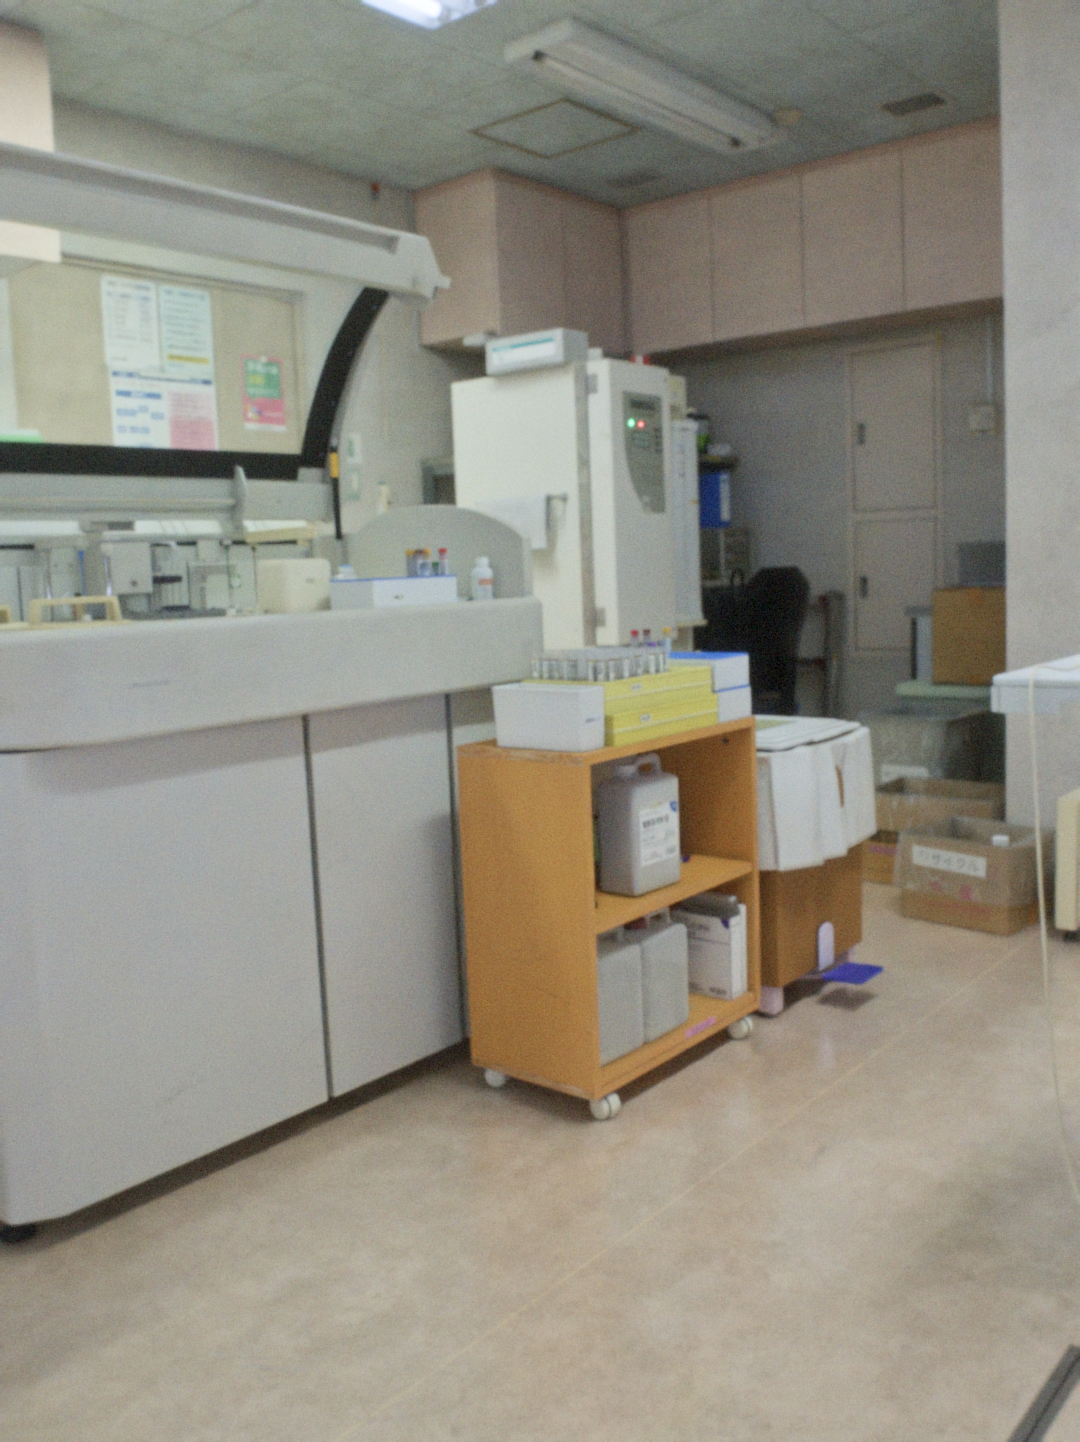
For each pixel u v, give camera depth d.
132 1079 1.921
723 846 2.614
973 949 3.097
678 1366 1.524
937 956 3.057
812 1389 1.467
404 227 5.044
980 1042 2.505
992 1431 1.375
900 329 5.143
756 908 2.587
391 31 3.529
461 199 4.903
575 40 3.567
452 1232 1.867
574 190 5.146
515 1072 2.307
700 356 5.709
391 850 2.323
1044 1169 1.971
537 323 5.025
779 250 4.974
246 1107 2.091
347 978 2.253
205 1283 1.748
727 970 2.556
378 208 4.932
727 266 5.132
